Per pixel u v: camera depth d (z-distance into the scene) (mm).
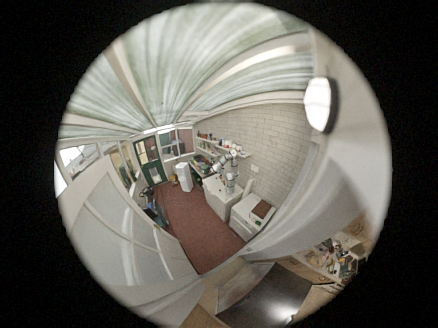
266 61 176
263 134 1074
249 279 343
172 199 2330
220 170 1385
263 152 1181
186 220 1791
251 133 1229
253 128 1165
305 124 563
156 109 748
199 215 1969
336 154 65
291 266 444
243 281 359
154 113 854
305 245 189
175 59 138
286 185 1004
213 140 2026
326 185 116
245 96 820
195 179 2741
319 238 132
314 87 62
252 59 152
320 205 127
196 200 2406
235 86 571
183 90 528
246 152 1412
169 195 2457
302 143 677
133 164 2371
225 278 669
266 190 1332
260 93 668
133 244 204
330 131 91
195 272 644
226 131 1658
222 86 571
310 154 570
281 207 960
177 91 512
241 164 1641
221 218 1745
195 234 1500
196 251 1147
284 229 262
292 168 877
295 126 674
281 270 265
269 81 388
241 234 1300
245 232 1156
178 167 2192
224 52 151
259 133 1120
